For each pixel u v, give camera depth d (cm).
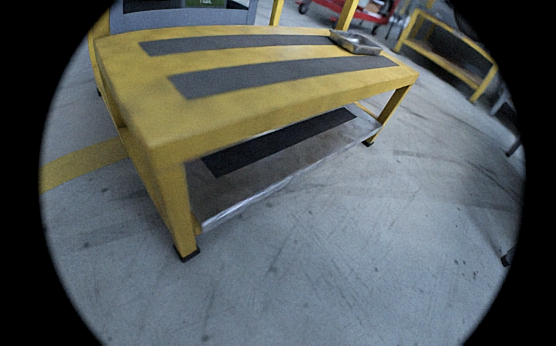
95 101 48.3
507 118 174.3
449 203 57.7
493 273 45.2
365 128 53.2
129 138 33.3
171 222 22.4
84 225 30.6
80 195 33.3
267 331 28.7
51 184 32.4
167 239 33.2
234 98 20.2
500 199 68.4
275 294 32.2
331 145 44.9
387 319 33.5
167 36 26.2
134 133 16.0
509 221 61.7
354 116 55.6
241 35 32.0
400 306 35.4
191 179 31.1
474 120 118.2
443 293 38.9
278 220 40.6
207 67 22.9
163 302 27.6
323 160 41.9
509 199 71.1
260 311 30.2
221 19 62.8
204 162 33.6
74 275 25.7
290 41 35.7
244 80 22.7
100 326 23.1
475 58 179.3
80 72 54.5
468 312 37.1
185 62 22.5
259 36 33.7
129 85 17.7
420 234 47.4
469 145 89.5
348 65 35.1
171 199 19.8
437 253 45.1
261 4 164.0
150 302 27.1
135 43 23.2
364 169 57.0
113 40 22.8
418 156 69.1
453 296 38.9
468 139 93.9
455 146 83.6
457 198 60.4
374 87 34.2
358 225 44.6
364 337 30.9
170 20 53.3
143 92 17.6
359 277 37.3
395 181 57.2
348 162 57.2
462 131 98.0
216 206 29.3
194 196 29.4
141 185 37.9
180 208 21.8
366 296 35.3
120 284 27.3
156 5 65.8
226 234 36.4
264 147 39.3
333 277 36.2
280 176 35.8
